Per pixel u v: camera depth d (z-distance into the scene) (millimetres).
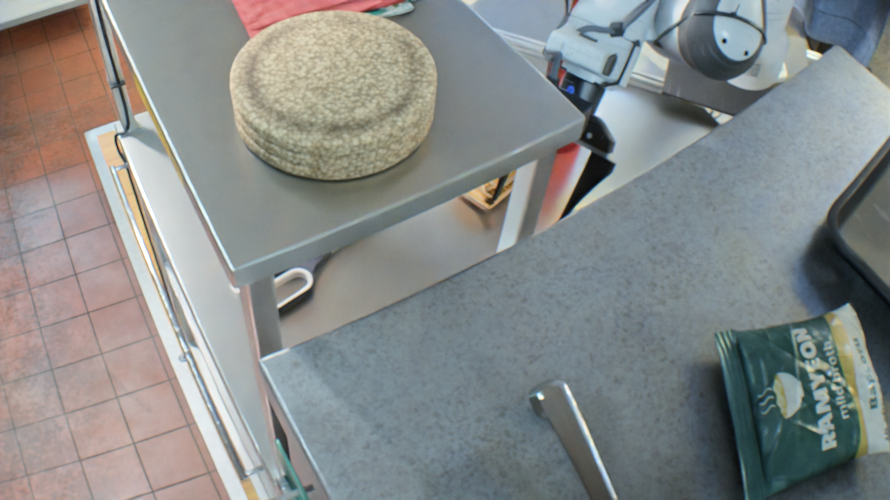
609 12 711
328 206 502
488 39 619
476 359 459
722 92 1099
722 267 476
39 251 2279
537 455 397
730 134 576
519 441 407
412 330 484
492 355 460
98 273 2200
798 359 372
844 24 1011
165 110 591
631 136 1091
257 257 475
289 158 516
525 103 556
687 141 1065
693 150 570
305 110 524
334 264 985
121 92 1162
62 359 1969
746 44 611
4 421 1815
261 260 475
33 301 2131
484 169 516
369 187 511
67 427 1799
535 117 543
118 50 3032
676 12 674
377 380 458
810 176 521
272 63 566
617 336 452
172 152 557
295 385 462
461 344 470
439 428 424
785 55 1066
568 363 444
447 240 993
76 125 2715
